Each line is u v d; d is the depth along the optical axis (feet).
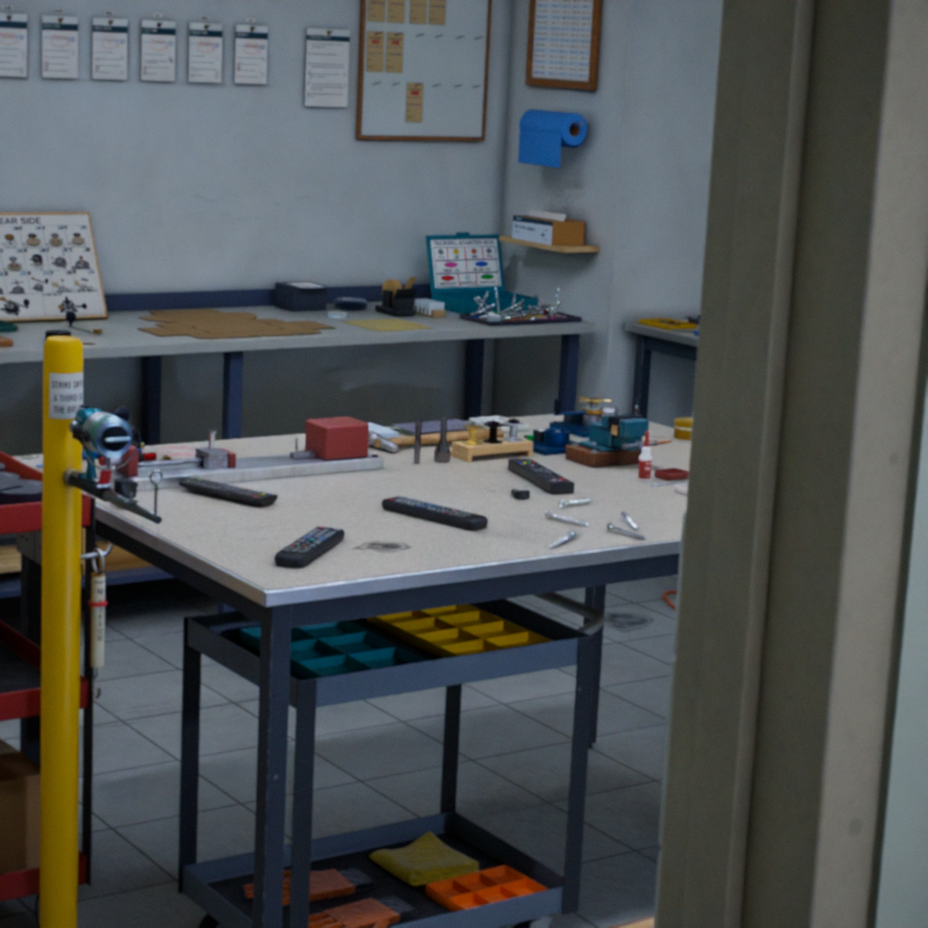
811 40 2.726
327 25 20.333
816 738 2.824
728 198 2.888
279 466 12.757
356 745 15.786
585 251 20.497
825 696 2.803
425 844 12.651
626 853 13.945
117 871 13.256
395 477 12.943
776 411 2.823
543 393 21.560
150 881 13.127
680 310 21.022
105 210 19.402
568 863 11.908
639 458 13.170
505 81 21.642
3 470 12.278
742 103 2.850
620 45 20.071
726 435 2.881
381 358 21.456
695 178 20.789
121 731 15.847
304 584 10.368
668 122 20.454
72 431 10.062
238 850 13.682
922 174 2.696
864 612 2.799
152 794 14.595
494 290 21.424
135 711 16.319
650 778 15.397
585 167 20.676
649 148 20.384
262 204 20.320
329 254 20.859
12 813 11.979
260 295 20.440
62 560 10.533
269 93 20.123
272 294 20.514
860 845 2.888
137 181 19.526
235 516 11.722
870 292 2.685
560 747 15.959
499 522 11.883
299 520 11.700
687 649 3.038
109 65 19.100
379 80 20.737
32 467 12.730
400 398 21.688
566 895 11.949
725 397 2.876
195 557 10.819
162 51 19.368
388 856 12.417
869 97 2.651
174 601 19.448
